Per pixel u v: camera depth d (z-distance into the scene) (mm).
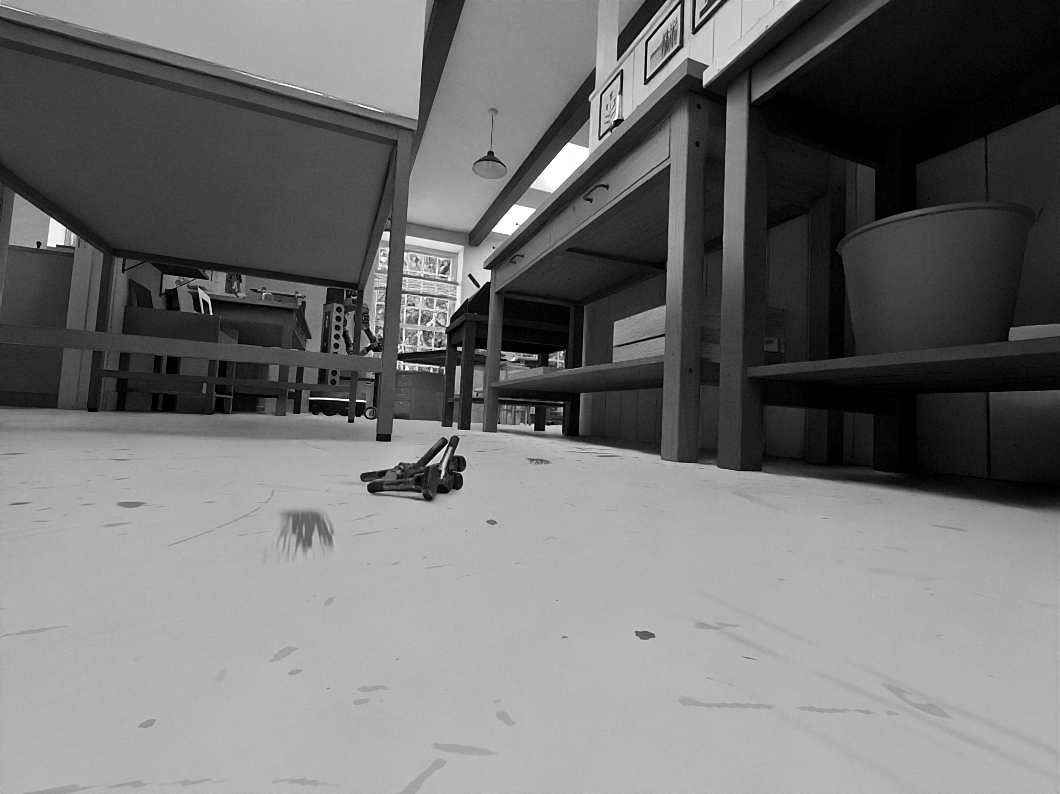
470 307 2669
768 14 882
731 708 137
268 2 1180
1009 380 787
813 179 1258
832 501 570
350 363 1236
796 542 348
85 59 1052
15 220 5545
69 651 149
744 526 396
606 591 227
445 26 3298
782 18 855
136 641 158
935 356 637
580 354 2641
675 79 1104
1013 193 1010
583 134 4743
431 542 297
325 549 271
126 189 1785
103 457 631
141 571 222
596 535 338
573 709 133
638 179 1295
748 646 177
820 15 828
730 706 138
